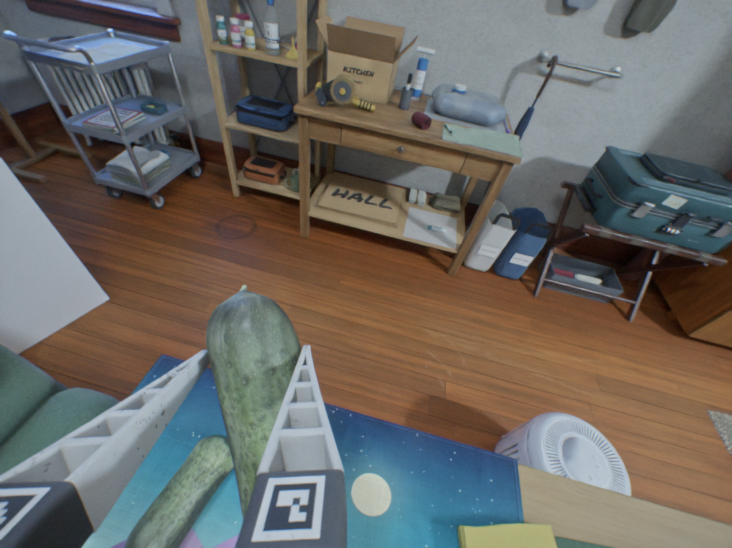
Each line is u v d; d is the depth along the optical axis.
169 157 1.971
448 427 1.198
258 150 2.130
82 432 0.118
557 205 1.908
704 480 1.182
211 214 1.874
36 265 1.088
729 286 1.480
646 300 1.855
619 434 1.265
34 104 2.163
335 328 1.438
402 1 1.405
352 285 1.632
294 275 1.627
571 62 1.416
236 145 2.143
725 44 1.256
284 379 0.166
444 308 1.606
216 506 0.379
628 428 1.288
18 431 0.527
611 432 1.267
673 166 1.294
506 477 0.443
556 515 0.420
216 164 2.261
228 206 1.947
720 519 1.096
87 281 1.268
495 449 1.080
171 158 1.966
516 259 1.685
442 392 1.292
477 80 1.551
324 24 1.351
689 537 0.422
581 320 1.673
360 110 1.359
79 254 1.537
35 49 1.317
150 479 0.389
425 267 1.799
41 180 1.853
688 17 1.229
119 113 1.604
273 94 1.837
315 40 1.593
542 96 1.534
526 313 1.656
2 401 0.496
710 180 1.243
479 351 1.454
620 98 1.465
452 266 1.728
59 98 2.207
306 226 1.773
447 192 2.021
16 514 0.085
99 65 1.268
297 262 1.694
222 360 0.162
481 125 1.414
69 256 1.166
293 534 0.078
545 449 0.864
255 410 0.157
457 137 1.288
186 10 1.631
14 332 1.127
